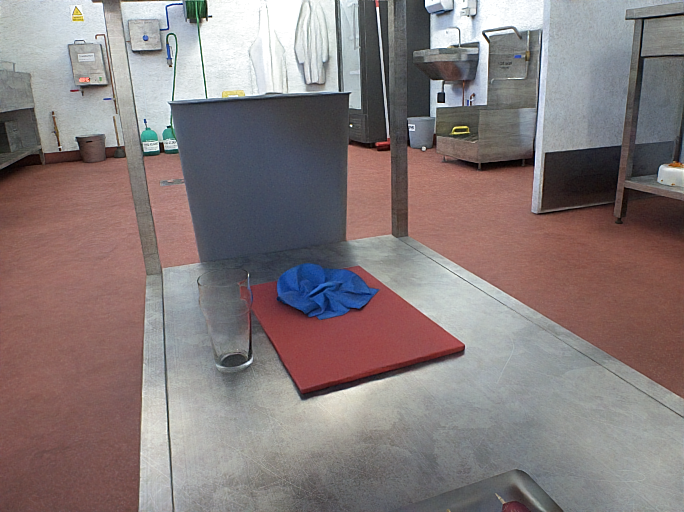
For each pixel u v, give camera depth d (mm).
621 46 2305
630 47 2324
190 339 959
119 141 5294
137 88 5204
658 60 2403
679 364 1149
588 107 2341
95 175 4199
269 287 1156
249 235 1479
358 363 831
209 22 5248
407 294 1116
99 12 4882
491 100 4026
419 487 586
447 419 702
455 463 620
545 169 2358
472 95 4277
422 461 627
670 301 1466
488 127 3476
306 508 563
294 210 1500
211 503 574
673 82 2477
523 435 662
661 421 669
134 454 947
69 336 1422
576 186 2451
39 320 1531
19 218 2847
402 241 1480
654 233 2083
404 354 852
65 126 5078
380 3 4556
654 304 1453
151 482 608
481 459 624
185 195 3223
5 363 1286
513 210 2526
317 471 618
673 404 702
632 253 1867
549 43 2171
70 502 834
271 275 1261
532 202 2438
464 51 4083
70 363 1278
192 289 1196
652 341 1255
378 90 4792
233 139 1371
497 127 3501
